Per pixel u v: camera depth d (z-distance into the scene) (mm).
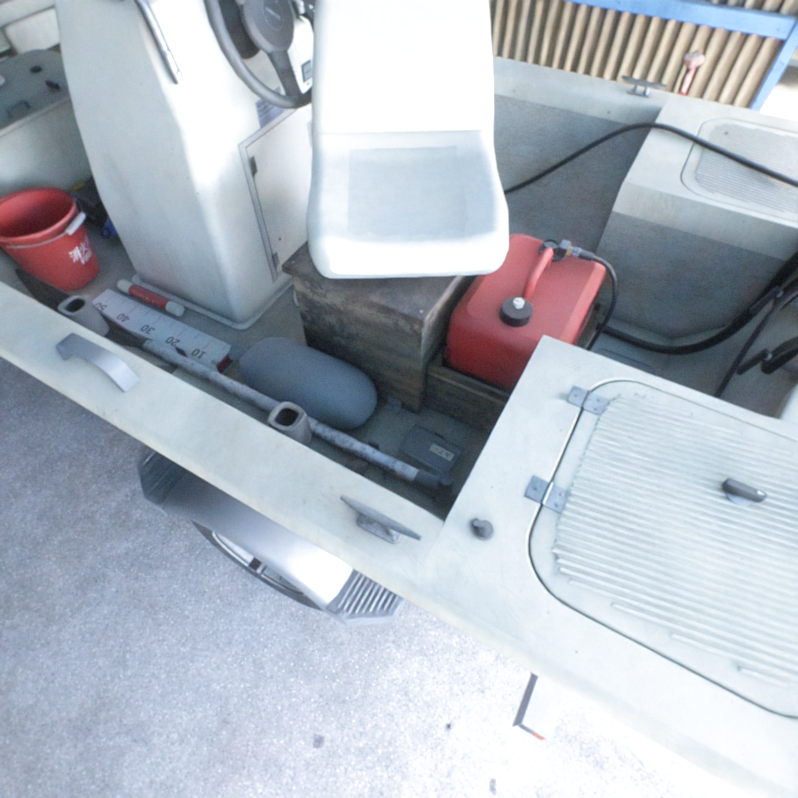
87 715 1558
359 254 1012
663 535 734
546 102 1589
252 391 1101
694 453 813
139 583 1785
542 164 1676
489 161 1145
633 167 1284
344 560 740
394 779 1462
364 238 1014
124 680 1612
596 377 902
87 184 1803
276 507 767
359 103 1104
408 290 1091
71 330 972
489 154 1155
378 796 1440
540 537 737
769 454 810
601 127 1559
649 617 670
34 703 1577
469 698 1577
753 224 1177
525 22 2394
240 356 1362
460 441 1306
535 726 1128
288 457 814
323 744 1511
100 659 1647
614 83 1547
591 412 860
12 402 2238
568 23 2319
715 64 2167
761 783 572
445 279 1110
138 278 1662
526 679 1606
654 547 724
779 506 761
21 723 1547
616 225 1337
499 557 719
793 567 706
